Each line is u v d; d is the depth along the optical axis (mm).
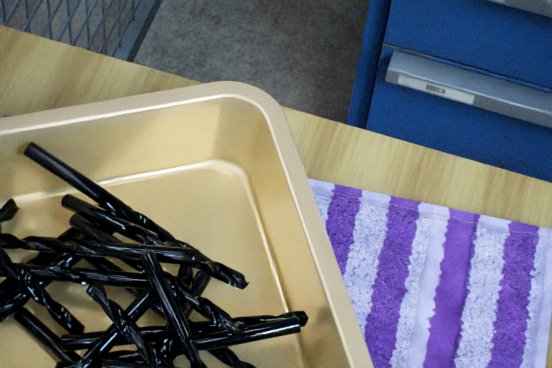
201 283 693
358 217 742
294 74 2027
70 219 704
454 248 735
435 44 1640
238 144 743
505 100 1637
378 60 1723
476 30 1602
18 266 688
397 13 1619
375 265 726
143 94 720
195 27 2065
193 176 749
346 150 772
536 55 1604
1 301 694
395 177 764
